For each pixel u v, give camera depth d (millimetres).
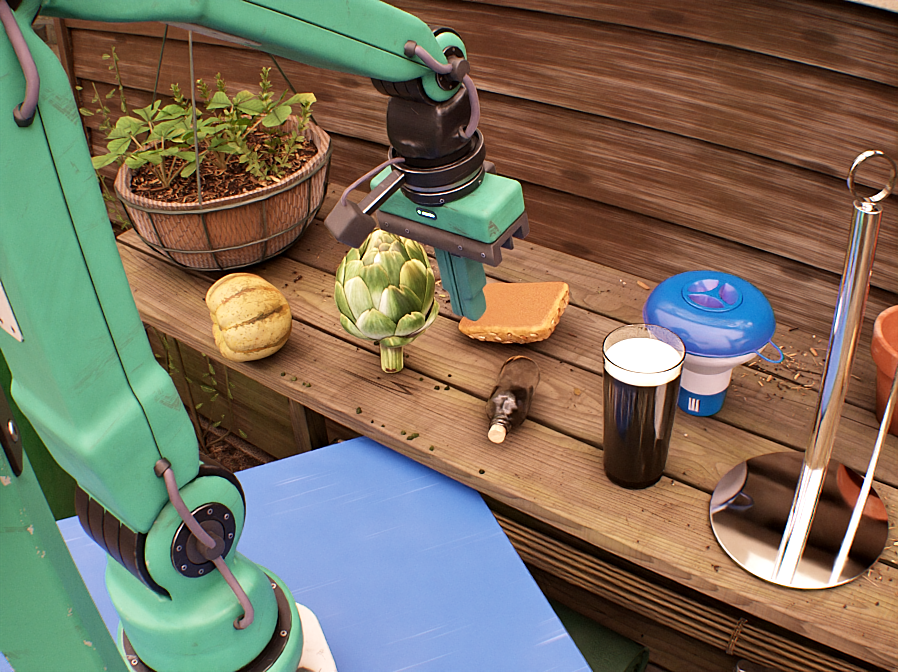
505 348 989
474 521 830
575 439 872
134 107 1710
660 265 1133
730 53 940
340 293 891
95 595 767
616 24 1012
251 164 1046
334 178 1434
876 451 733
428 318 913
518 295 986
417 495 862
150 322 1100
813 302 1017
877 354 794
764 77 926
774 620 682
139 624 541
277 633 612
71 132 380
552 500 798
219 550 525
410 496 862
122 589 559
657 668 1220
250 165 1068
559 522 790
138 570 505
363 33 520
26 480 242
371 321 878
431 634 726
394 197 691
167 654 552
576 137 1122
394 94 617
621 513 778
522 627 726
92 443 439
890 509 746
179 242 1070
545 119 1140
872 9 806
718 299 816
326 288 1111
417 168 653
